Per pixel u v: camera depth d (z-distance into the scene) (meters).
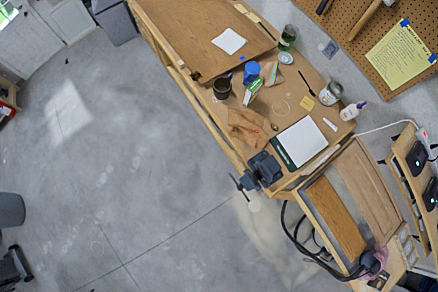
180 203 1.721
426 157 0.535
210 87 1.005
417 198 0.548
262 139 0.915
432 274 0.694
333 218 0.911
